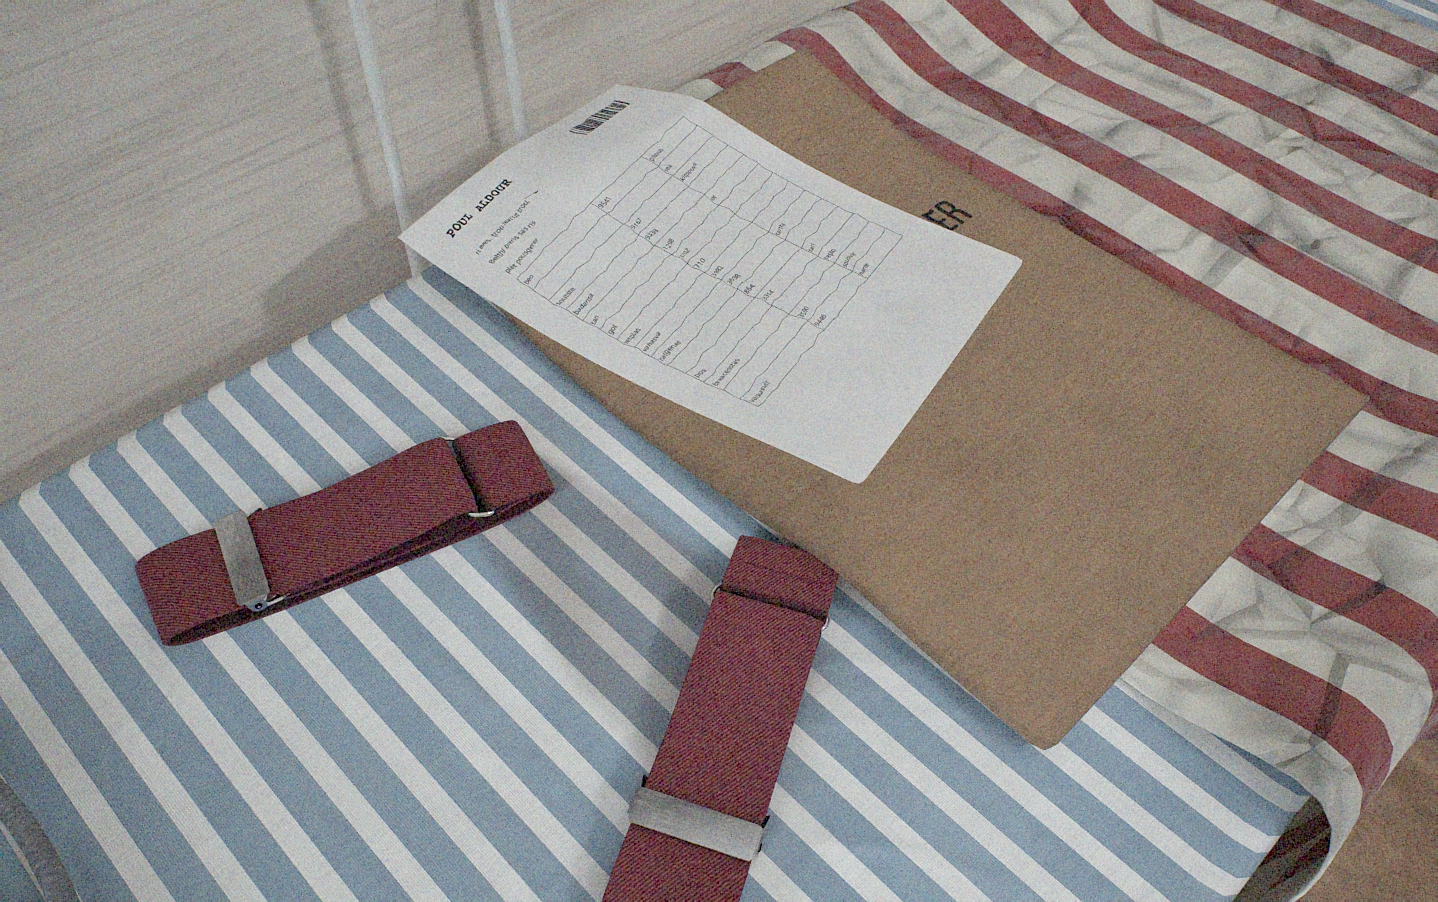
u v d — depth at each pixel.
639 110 0.522
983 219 0.506
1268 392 0.445
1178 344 0.460
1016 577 0.386
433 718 0.358
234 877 0.326
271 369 0.447
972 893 0.328
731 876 0.317
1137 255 0.500
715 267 0.478
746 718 0.346
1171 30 0.612
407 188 0.609
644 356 0.448
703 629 0.361
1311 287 0.489
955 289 0.477
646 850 0.321
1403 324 0.476
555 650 0.373
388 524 0.386
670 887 0.314
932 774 0.350
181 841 0.332
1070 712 0.354
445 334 0.461
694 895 0.313
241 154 0.528
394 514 0.388
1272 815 0.347
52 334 0.513
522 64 0.616
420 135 0.595
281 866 0.328
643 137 0.508
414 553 0.393
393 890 0.325
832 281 0.478
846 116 0.539
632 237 0.480
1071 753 0.355
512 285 0.459
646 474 0.419
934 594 0.377
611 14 0.640
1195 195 0.526
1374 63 0.597
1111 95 0.574
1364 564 0.391
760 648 0.358
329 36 0.525
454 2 0.562
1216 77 0.586
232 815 0.337
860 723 0.360
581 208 0.481
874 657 0.374
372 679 0.365
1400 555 0.391
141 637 0.373
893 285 0.478
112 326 0.532
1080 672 0.364
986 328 0.463
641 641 0.376
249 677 0.365
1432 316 0.479
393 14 0.542
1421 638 0.368
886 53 0.580
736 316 0.463
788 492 0.403
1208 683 0.364
